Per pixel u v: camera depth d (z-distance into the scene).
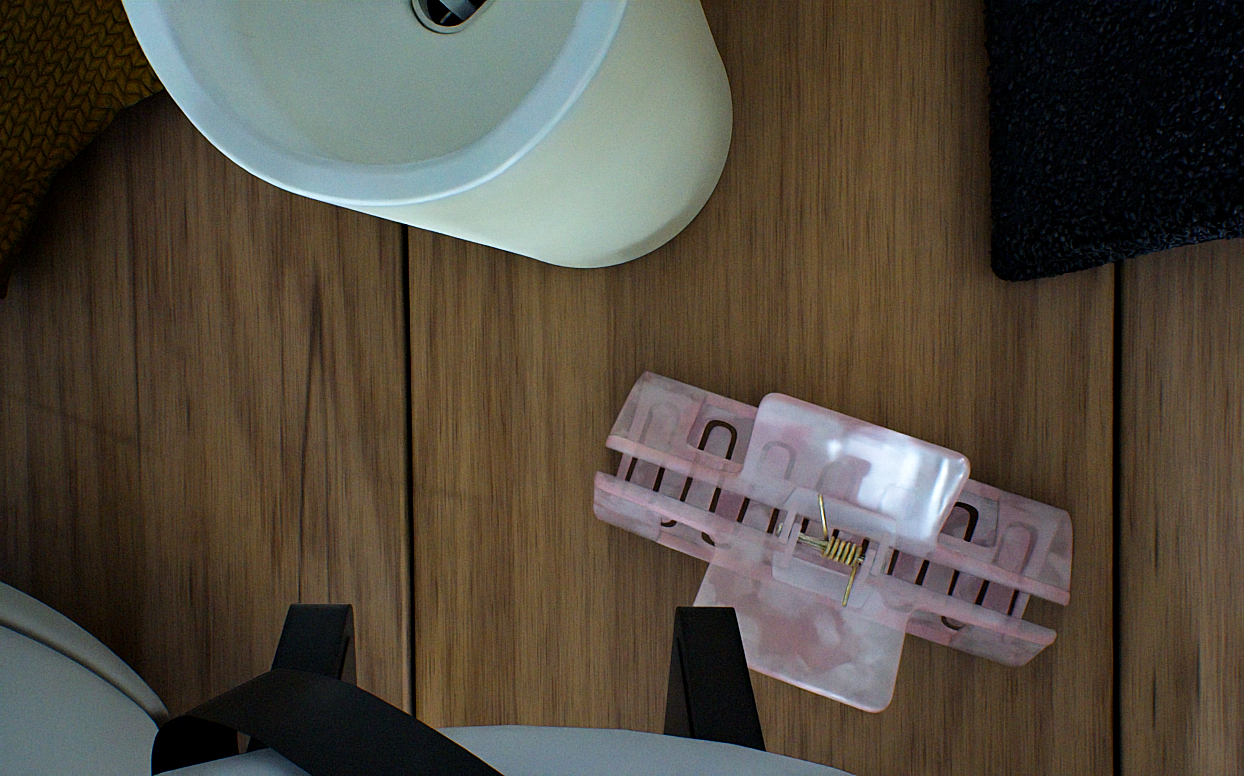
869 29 0.303
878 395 0.306
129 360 0.338
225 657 0.337
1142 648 0.299
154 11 0.171
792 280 0.308
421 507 0.327
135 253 0.336
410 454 0.331
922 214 0.303
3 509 0.345
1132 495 0.298
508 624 0.324
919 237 0.303
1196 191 0.272
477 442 0.323
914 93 0.302
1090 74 0.281
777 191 0.308
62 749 0.224
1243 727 0.296
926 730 0.308
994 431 0.302
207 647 0.338
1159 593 0.298
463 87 0.196
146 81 0.317
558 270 0.318
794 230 0.308
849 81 0.304
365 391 0.327
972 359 0.302
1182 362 0.294
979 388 0.302
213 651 0.337
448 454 0.325
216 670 0.338
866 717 0.310
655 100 0.198
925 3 0.301
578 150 0.178
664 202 0.263
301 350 0.330
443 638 0.327
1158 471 0.296
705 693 0.079
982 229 0.301
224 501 0.335
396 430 0.326
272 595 0.334
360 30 0.199
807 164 0.307
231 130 0.170
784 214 0.308
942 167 0.302
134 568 0.340
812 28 0.305
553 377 0.319
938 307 0.303
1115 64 0.278
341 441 0.329
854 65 0.304
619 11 0.156
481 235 0.215
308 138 0.190
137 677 0.276
